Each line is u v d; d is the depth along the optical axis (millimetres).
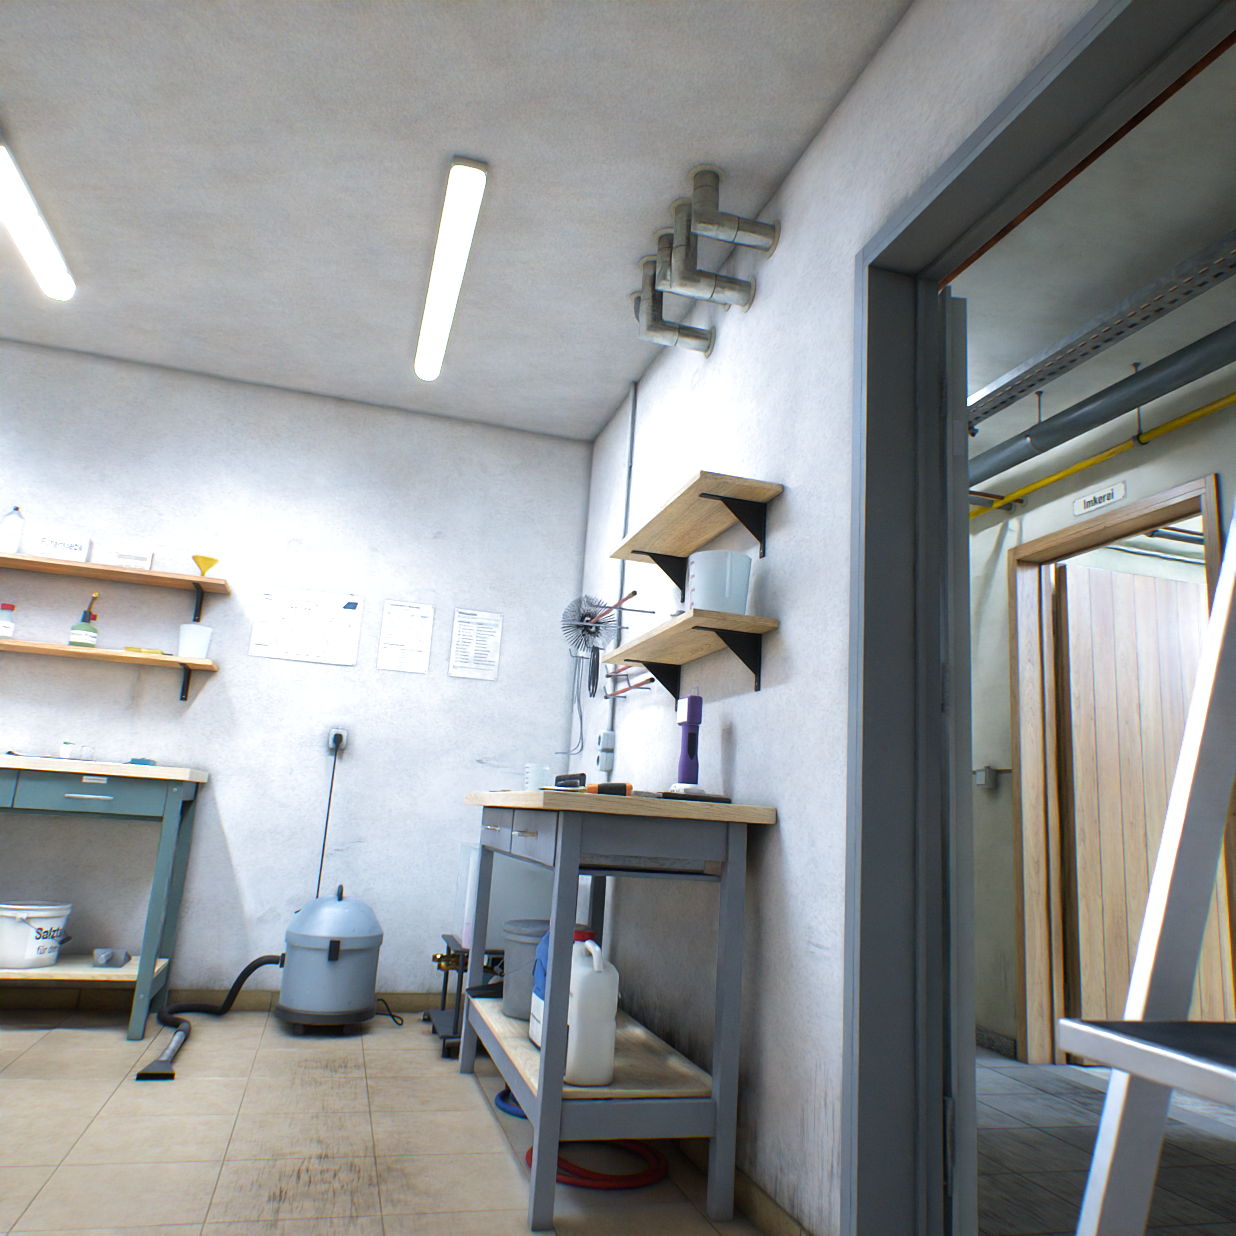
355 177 2670
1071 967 3721
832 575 2024
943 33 1855
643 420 3648
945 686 1888
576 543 4340
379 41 2187
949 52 1825
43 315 3591
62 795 3153
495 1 2057
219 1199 1924
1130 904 3793
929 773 1829
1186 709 4040
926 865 1791
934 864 1796
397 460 4174
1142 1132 702
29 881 3490
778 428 2396
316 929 3324
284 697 3859
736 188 2608
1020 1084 3286
